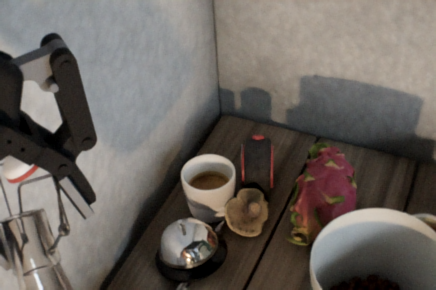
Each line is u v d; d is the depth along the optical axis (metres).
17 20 0.477
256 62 0.860
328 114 0.865
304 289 0.689
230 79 0.898
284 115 0.899
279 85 0.869
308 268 0.710
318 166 0.732
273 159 0.782
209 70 0.874
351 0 0.738
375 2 0.725
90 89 0.604
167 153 0.808
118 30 0.626
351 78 0.811
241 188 0.812
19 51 0.489
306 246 0.735
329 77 0.825
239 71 0.882
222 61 0.883
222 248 0.714
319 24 0.779
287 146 0.867
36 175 0.552
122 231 0.738
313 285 0.553
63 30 0.539
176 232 0.700
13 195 0.525
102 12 0.590
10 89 0.282
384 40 0.754
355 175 0.744
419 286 0.618
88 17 0.570
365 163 0.834
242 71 0.880
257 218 0.752
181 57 0.780
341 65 0.805
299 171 0.830
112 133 0.665
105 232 0.699
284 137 0.882
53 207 0.589
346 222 0.608
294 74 0.846
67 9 0.536
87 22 0.571
